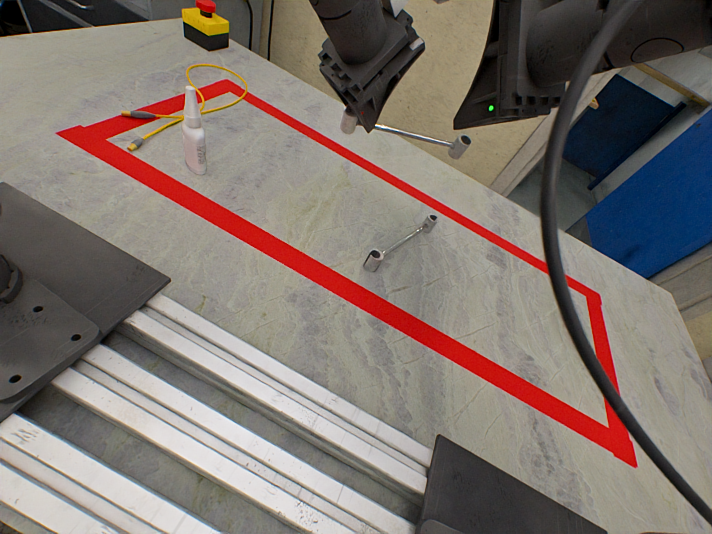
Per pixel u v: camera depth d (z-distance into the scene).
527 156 1.180
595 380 0.102
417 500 0.298
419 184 0.681
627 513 0.382
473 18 1.004
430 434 0.356
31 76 0.475
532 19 0.249
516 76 0.257
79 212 0.371
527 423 0.410
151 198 0.418
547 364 0.487
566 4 0.229
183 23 0.689
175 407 0.255
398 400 0.368
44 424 0.252
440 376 0.407
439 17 1.035
